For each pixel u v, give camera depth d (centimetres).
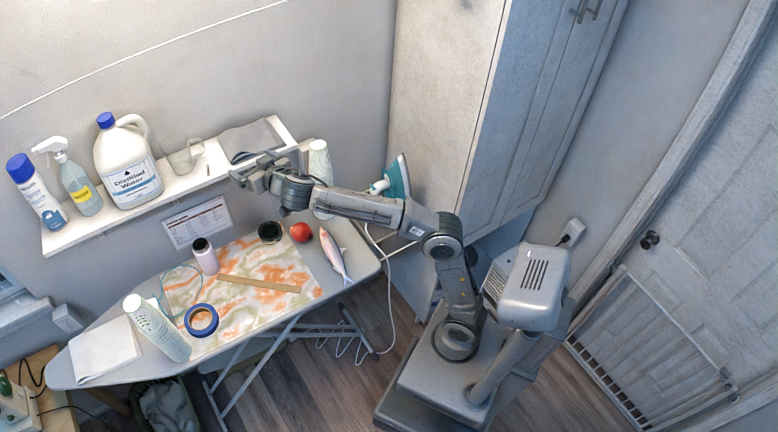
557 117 145.3
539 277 74.3
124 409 181.5
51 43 77.6
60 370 113.8
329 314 233.9
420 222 95.9
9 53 72.0
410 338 227.4
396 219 95.1
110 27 84.5
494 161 140.5
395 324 232.3
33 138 88.7
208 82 111.0
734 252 128.8
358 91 145.9
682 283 153.9
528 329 72.6
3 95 76.8
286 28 113.4
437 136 140.9
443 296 221.4
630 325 188.2
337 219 159.4
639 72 127.3
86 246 120.7
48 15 73.1
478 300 116.7
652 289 169.3
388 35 135.6
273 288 139.3
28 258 108.7
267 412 197.2
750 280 125.3
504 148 138.3
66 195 105.3
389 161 179.1
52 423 116.6
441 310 147.5
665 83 120.6
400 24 131.2
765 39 91.8
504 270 198.5
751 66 100.1
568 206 182.8
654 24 114.8
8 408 100.8
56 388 110.0
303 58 123.8
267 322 131.9
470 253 226.8
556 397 208.2
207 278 140.3
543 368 218.6
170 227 137.2
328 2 114.8
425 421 176.2
